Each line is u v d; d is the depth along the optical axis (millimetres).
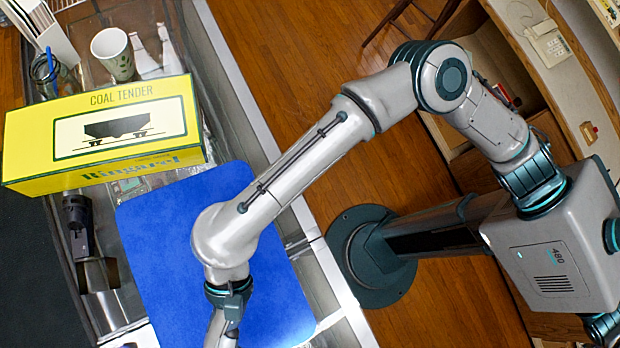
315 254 670
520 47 1090
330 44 2004
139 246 593
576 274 457
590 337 485
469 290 1709
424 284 1668
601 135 1078
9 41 1577
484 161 1526
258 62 1860
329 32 2033
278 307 613
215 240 354
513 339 1673
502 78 1637
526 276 578
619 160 1075
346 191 1734
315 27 2023
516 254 574
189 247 613
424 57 354
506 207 613
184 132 565
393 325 1571
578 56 1182
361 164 1799
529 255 544
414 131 1938
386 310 1588
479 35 1672
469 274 1738
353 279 1531
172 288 584
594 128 1001
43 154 500
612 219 427
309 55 1946
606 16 827
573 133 1024
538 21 1190
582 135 1037
